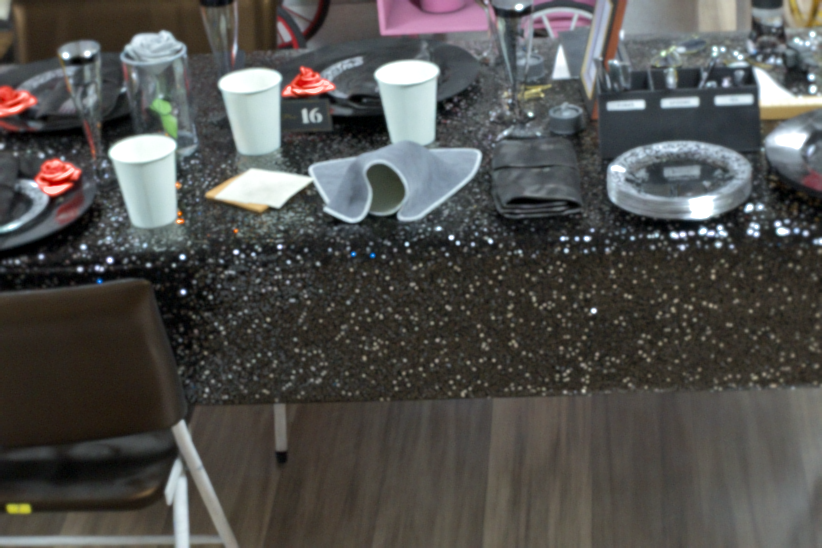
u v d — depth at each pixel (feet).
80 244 8.621
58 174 9.007
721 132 8.897
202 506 10.934
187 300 8.580
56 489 8.589
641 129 8.907
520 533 10.459
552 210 8.481
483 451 11.220
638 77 9.064
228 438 11.566
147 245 8.555
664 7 16.815
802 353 8.486
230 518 10.805
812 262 8.251
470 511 10.685
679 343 8.506
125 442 8.903
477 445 11.283
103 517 10.906
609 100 8.840
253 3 11.065
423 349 8.619
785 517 10.378
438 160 8.872
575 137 9.246
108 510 8.520
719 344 8.492
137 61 9.202
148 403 8.365
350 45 10.429
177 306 8.600
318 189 8.931
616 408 11.521
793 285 8.316
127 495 8.504
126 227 8.745
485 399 11.735
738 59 9.987
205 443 11.535
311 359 8.689
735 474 10.791
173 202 8.734
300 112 9.459
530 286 8.414
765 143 8.770
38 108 9.977
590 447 11.165
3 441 8.488
